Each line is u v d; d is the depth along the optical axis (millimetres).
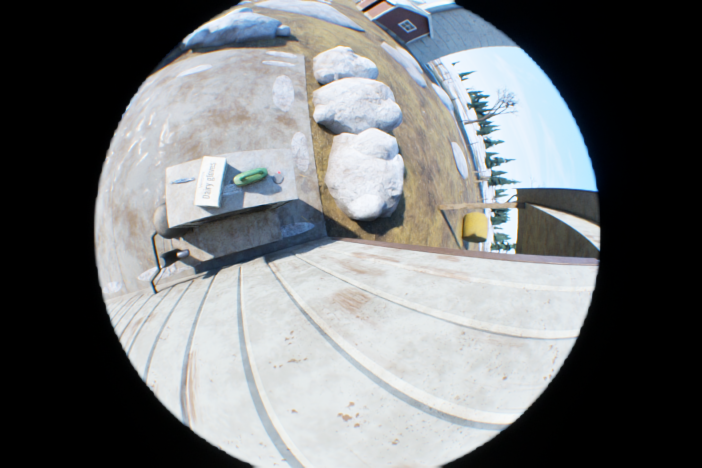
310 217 1676
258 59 933
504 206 2462
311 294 569
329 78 1505
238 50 660
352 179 1650
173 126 576
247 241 1161
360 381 199
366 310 429
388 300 464
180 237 765
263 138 1278
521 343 110
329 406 145
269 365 236
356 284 617
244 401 119
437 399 115
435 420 74
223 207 593
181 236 772
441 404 102
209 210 547
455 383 130
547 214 807
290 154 790
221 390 121
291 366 241
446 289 430
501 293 293
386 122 1656
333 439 72
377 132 1557
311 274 769
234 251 1088
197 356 186
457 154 5891
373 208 1717
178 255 651
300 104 1468
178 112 552
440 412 88
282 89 1282
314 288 616
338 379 208
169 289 569
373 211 1752
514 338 137
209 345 248
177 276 795
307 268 862
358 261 858
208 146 929
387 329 334
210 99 776
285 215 1503
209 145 934
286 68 1228
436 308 360
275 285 678
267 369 223
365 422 106
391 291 507
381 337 311
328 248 1249
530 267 306
